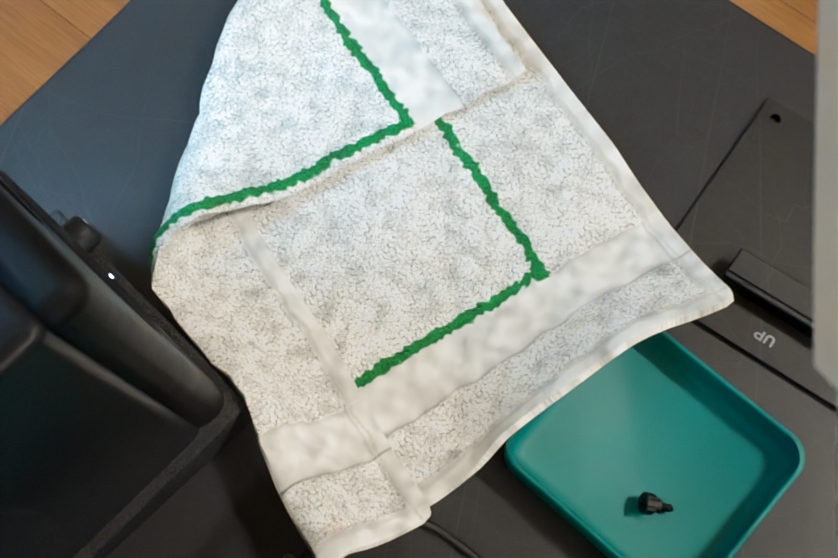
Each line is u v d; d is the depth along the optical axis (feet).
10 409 1.122
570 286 1.780
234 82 1.855
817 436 1.719
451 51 1.884
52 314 1.072
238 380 1.648
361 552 1.663
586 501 1.679
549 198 1.826
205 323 1.704
